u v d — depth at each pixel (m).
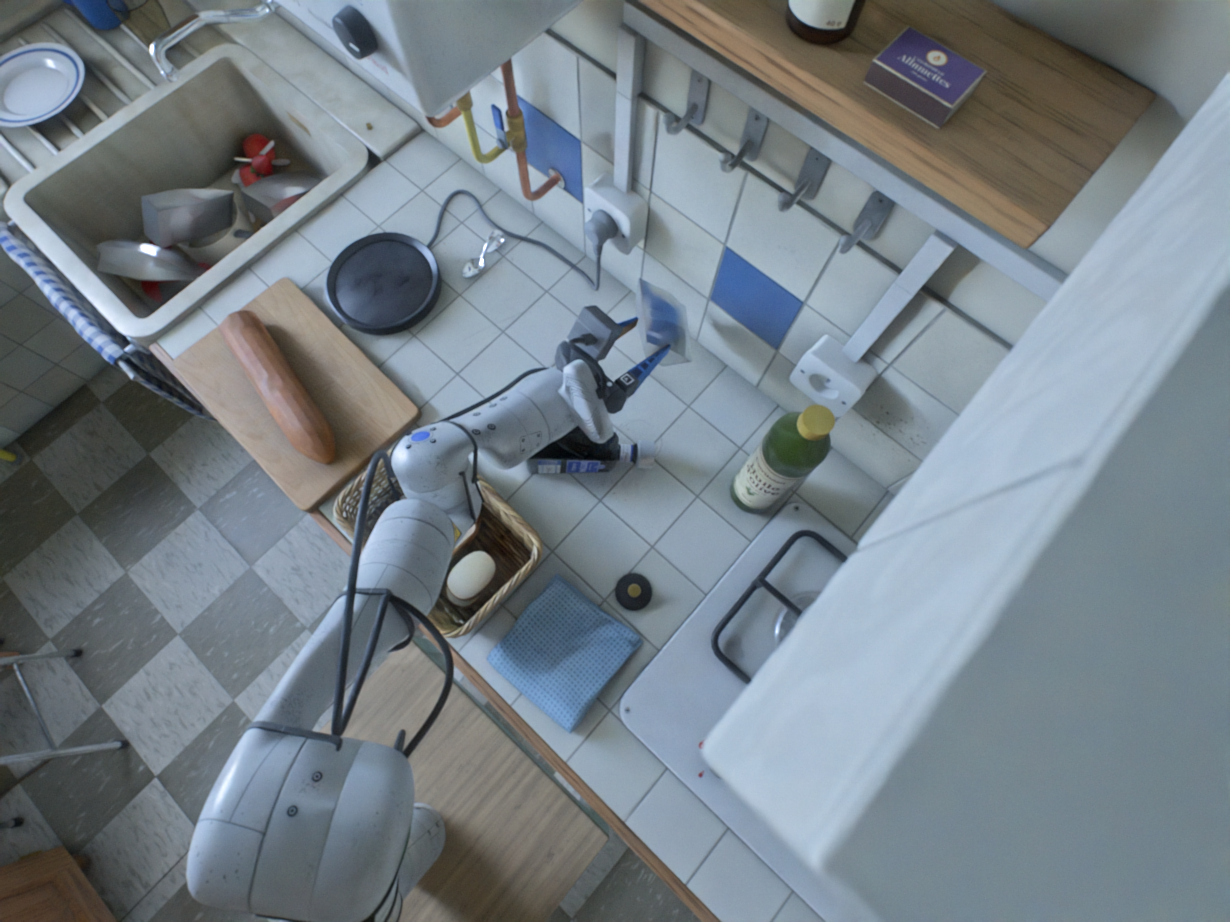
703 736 0.789
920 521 0.148
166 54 1.183
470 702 0.989
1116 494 0.089
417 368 0.961
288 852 0.316
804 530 0.856
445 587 0.853
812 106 0.382
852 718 0.096
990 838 0.076
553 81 0.745
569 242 1.032
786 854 0.748
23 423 1.854
